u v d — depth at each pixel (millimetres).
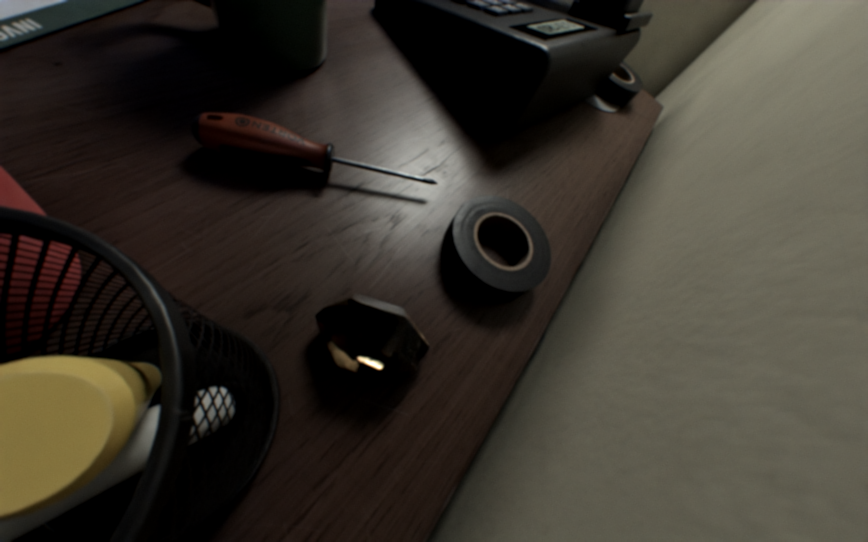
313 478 124
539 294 201
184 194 157
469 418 154
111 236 138
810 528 53
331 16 260
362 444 135
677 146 276
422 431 144
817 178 111
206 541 107
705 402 86
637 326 137
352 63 242
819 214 99
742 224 127
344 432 134
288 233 166
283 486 120
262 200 169
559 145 282
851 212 90
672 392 97
